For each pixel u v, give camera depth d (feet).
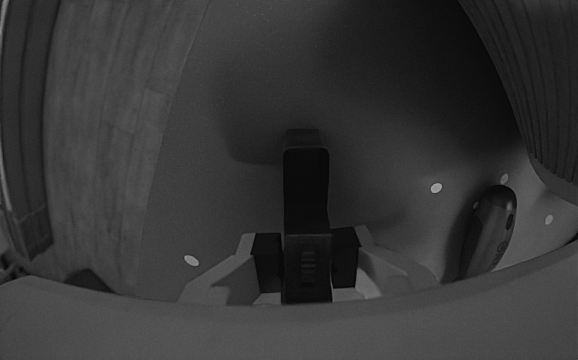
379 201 0.374
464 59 0.263
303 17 0.267
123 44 2.480
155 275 0.503
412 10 0.246
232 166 0.366
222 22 0.276
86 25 2.344
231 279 0.232
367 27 0.265
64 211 3.831
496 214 0.295
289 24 0.273
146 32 2.415
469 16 0.175
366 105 0.311
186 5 2.270
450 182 0.348
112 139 3.073
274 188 0.377
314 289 0.228
